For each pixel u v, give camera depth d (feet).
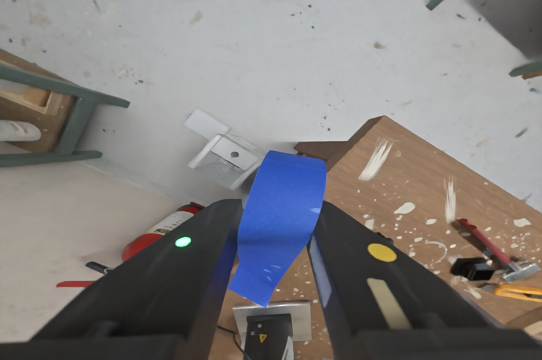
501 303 1.226
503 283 1.155
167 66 3.061
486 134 3.630
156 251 0.203
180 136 3.481
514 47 3.100
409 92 3.311
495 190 0.909
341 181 0.868
